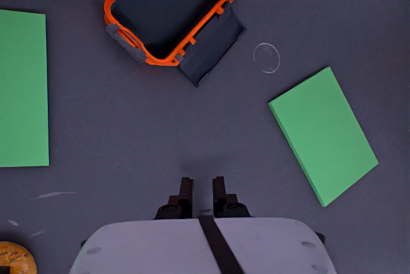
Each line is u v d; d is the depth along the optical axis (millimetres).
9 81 641
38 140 647
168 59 717
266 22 868
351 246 887
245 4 852
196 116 775
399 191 964
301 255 163
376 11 1006
